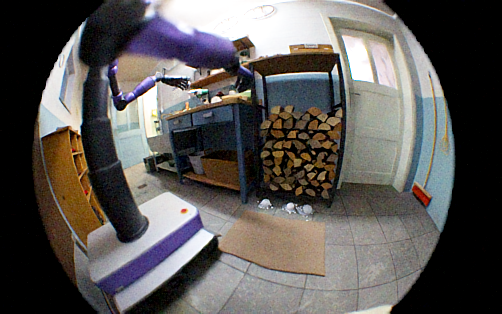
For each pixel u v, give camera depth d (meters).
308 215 0.784
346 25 0.448
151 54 0.133
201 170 1.400
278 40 0.848
